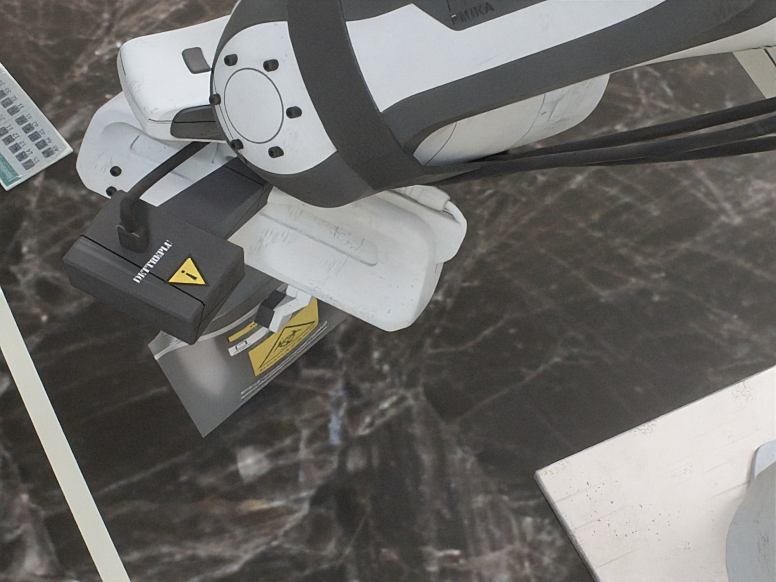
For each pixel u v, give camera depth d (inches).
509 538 39.22
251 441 40.31
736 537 37.98
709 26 18.57
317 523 39.44
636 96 44.17
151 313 26.48
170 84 27.53
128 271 26.24
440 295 41.84
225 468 40.03
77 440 40.37
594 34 19.37
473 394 40.74
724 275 41.97
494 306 41.70
